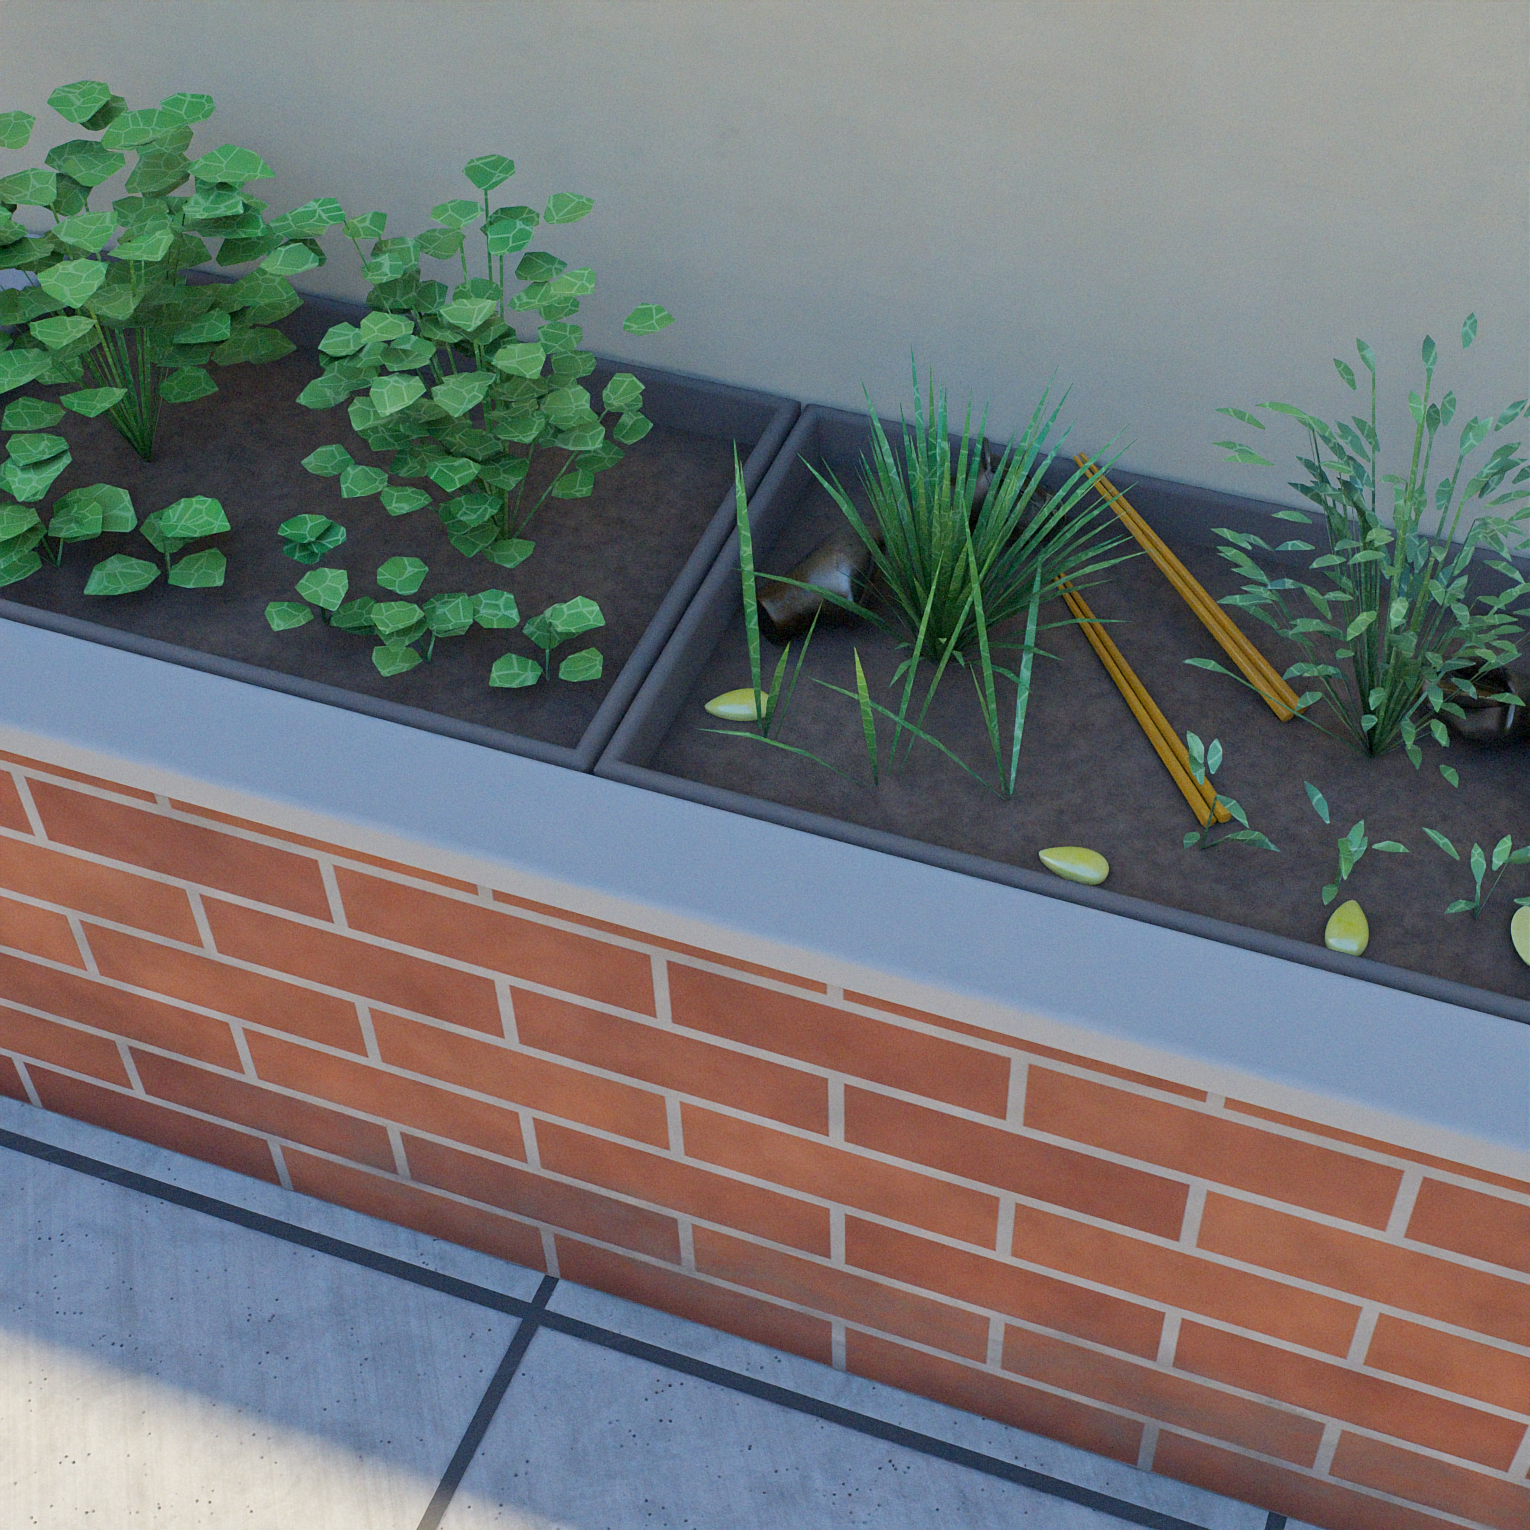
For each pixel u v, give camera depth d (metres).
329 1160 1.629
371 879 1.358
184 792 1.350
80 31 1.554
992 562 1.393
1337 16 1.233
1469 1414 1.340
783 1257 1.496
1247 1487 1.490
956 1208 1.382
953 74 1.340
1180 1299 1.364
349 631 1.438
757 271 1.492
